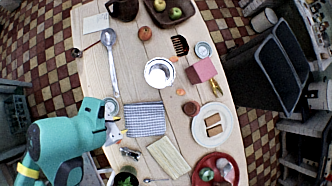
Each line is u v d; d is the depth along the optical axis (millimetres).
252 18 1641
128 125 568
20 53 1207
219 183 617
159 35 681
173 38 686
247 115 1571
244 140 1545
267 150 1595
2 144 675
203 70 506
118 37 653
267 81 671
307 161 1069
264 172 1572
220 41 1586
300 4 783
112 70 616
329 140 789
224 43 1591
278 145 1634
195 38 707
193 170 656
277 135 1637
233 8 1667
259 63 649
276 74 853
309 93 1033
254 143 1566
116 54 646
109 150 608
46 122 182
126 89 642
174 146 653
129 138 627
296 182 1251
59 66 1305
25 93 1199
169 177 637
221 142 664
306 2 824
